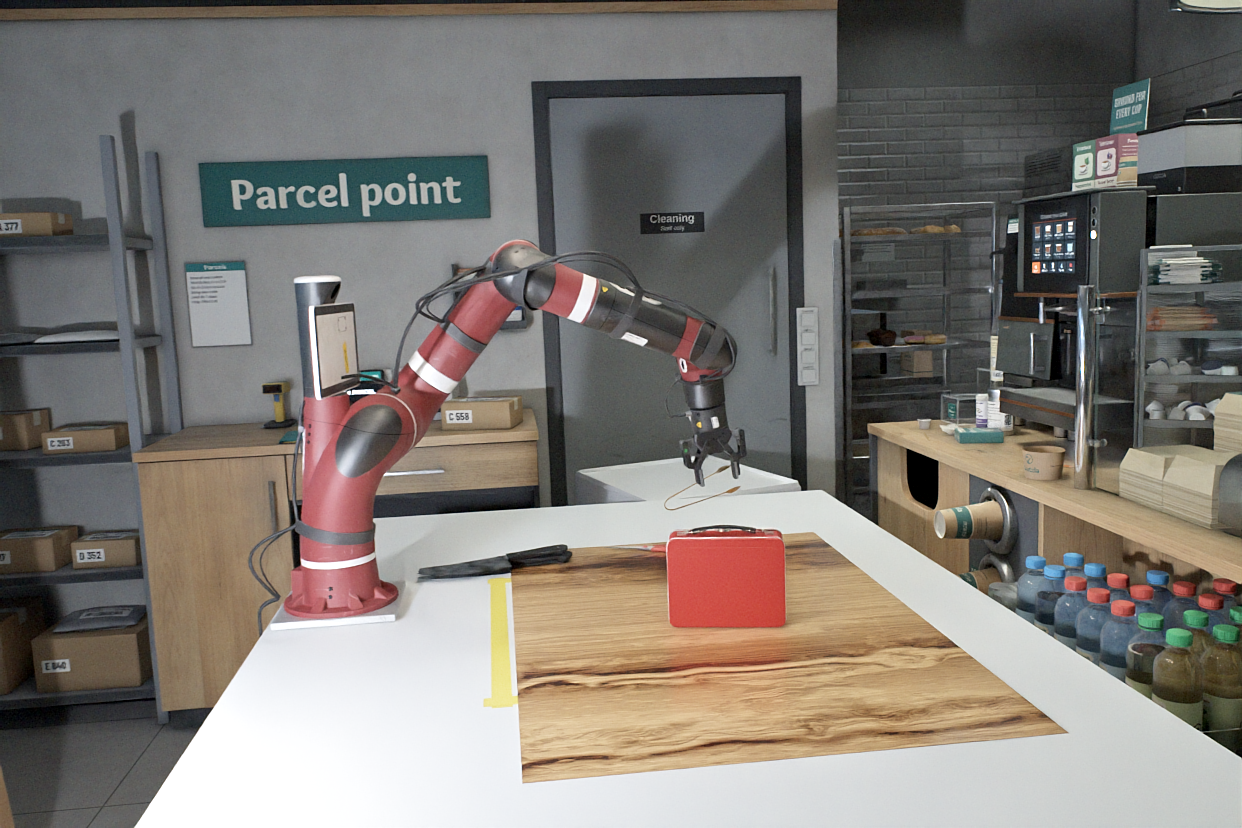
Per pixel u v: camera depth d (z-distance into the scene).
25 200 3.532
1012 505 2.157
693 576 1.737
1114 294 2.173
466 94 3.651
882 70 5.860
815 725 1.359
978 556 2.335
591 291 1.873
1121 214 2.152
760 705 1.429
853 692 1.460
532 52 3.659
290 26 3.558
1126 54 6.008
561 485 3.861
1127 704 1.388
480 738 1.363
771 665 1.572
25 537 3.326
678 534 1.761
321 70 3.587
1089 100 6.013
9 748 3.220
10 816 2.241
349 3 3.553
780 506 2.631
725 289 3.842
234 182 3.587
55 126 3.514
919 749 1.283
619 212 3.763
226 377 3.680
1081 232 2.209
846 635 1.687
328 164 3.615
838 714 1.390
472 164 3.670
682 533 1.764
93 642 3.336
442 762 1.299
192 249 3.613
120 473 3.680
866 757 1.268
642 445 3.881
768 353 3.891
